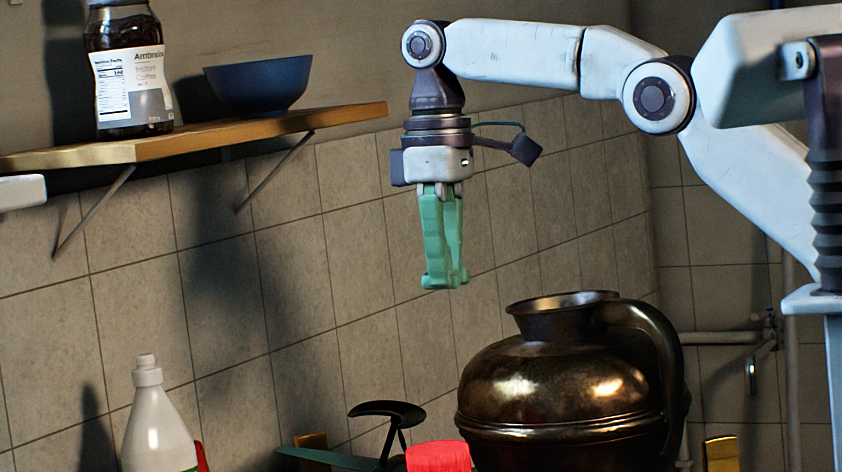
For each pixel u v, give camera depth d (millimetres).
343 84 2188
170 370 1842
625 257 2954
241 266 1965
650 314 1578
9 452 1617
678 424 1589
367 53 2243
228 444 1928
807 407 2986
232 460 1933
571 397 1562
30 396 1647
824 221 892
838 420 910
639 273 3006
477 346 2463
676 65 1409
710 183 1413
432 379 2344
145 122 1634
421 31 1539
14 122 1653
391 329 2254
